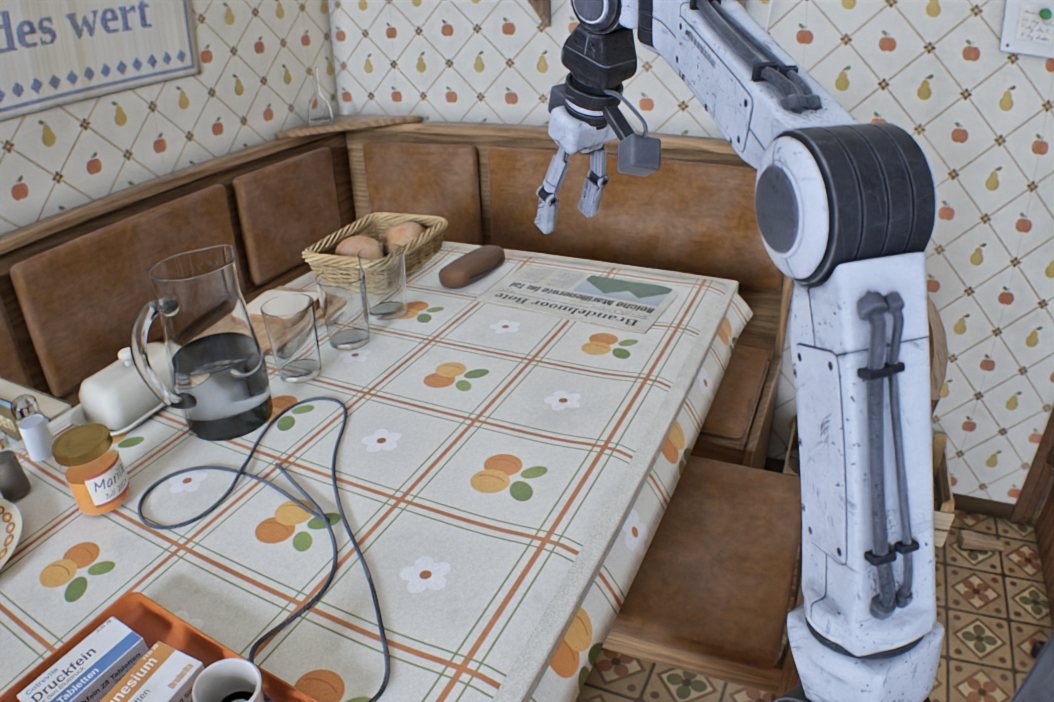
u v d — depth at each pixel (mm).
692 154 1585
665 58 421
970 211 1389
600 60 481
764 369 1558
